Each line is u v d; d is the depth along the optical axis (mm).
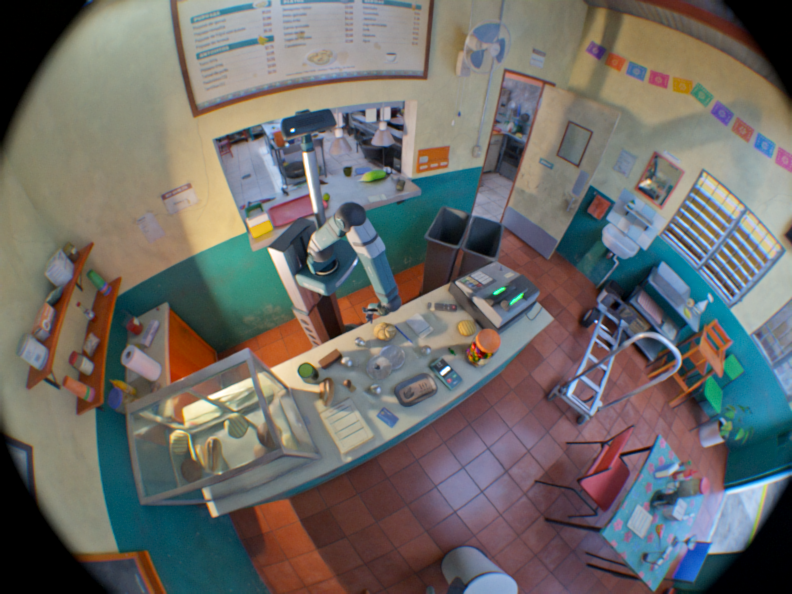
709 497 859
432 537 1211
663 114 1256
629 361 2110
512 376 2043
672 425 1563
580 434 1668
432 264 2003
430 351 1151
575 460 1525
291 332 2211
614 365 2088
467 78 1449
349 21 842
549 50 1483
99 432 533
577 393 1918
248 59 756
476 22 1098
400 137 3393
